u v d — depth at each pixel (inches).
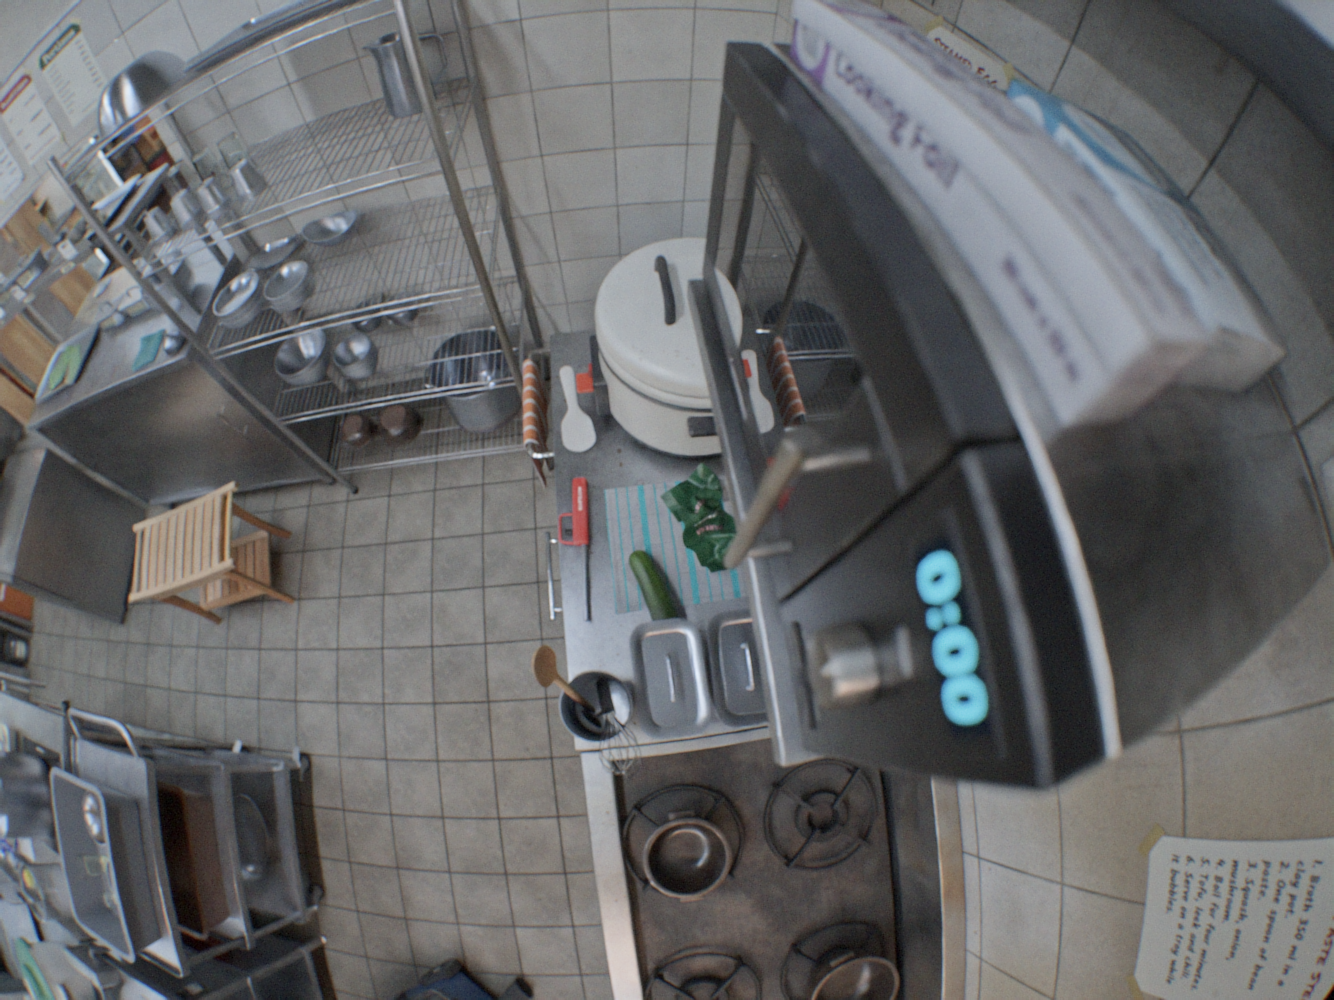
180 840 34.67
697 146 47.43
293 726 59.34
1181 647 4.22
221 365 42.52
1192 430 5.63
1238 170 5.38
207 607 61.06
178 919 27.04
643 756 31.87
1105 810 12.82
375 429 68.88
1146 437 5.54
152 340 41.10
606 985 46.22
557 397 40.79
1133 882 9.82
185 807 32.48
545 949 48.40
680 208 55.30
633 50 36.51
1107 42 7.88
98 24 13.00
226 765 39.36
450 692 62.48
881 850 29.56
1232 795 6.62
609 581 34.78
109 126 16.85
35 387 39.03
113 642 61.87
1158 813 9.88
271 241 47.53
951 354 6.09
